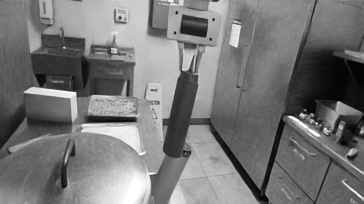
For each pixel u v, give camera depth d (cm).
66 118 108.0
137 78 282.2
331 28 168.3
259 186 206.6
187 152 67.5
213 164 256.6
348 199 129.3
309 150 156.4
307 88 181.2
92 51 246.3
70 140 46.0
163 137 290.0
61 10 229.2
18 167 44.2
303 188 160.8
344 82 195.2
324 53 174.8
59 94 106.3
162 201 70.4
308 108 190.0
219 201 206.9
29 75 120.0
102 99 134.4
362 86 183.4
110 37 254.8
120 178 46.7
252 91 219.7
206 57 305.9
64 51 234.1
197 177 231.8
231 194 217.8
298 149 165.9
